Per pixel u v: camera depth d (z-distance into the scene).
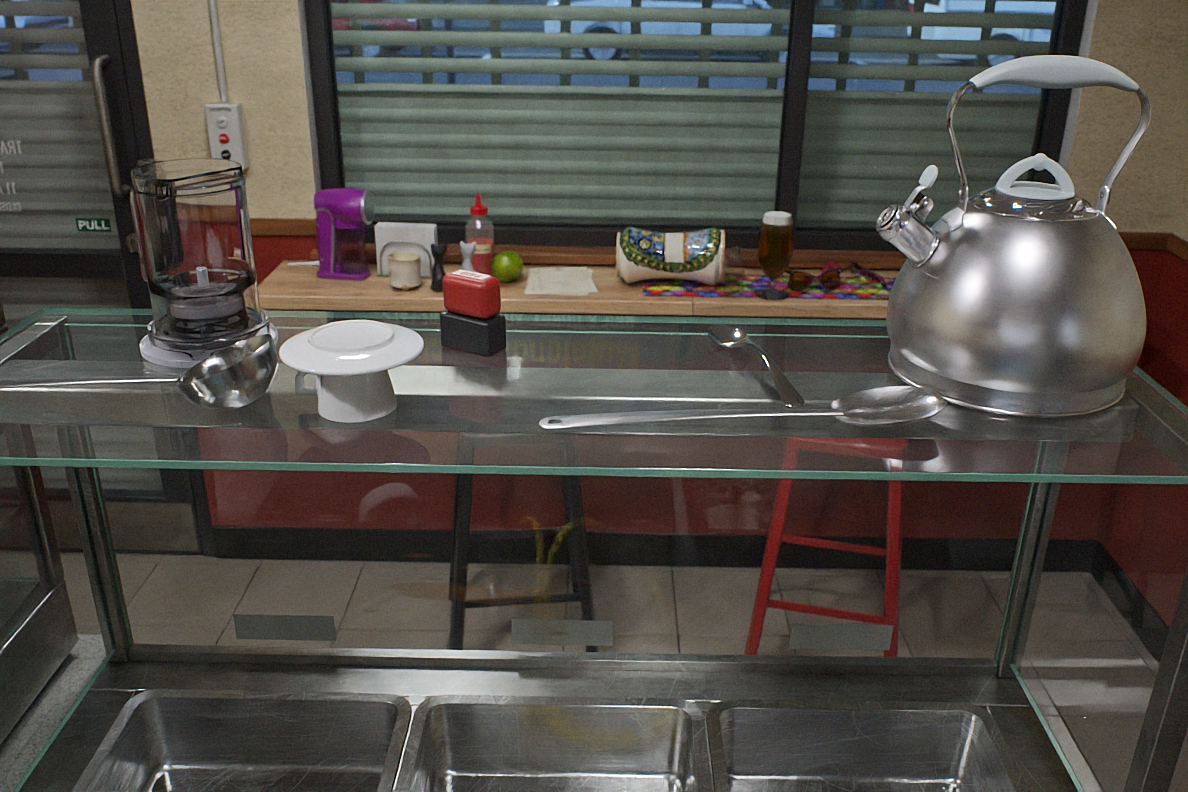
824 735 1.195
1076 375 0.846
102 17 2.497
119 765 1.125
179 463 0.780
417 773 1.109
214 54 2.528
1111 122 2.571
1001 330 0.844
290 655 1.243
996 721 1.171
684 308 2.460
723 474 0.779
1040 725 1.165
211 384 0.819
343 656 1.242
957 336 0.864
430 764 1.180
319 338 0.841
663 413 0.844
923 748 1.201
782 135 2.678
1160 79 2.528
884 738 1.196
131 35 2.511
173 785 1.190
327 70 2.594
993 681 1.235
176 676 1.224
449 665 1.246
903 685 1.227
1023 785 1.076
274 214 2.686
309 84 2.591
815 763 1.210
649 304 2.457
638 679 1.231
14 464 0.782
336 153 2.689
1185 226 2.613
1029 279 0.838
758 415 0.842
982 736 1.165
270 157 2.627
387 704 1.184
